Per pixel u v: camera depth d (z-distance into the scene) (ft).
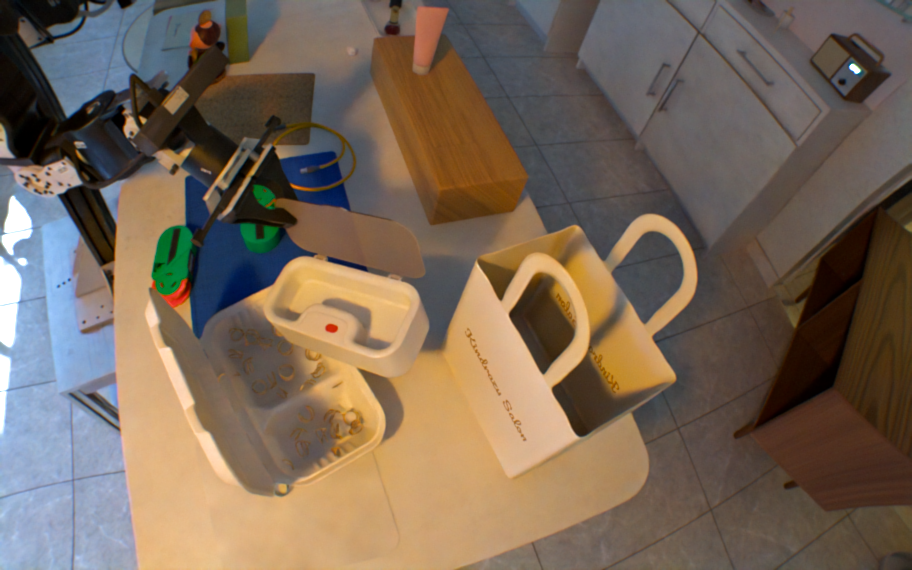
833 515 4.718
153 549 1.614
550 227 6.139
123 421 1.854
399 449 2.074
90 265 2.798
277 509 1.831
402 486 1.992
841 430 3.529
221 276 2.312
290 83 3.107
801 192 5.595
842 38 4.260
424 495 1.988
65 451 3.677
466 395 2.223
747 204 5.413
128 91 1.454
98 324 2.899
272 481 1.755
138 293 2.179
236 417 1.847
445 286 2.534
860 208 4.956
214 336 2.028
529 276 1.481
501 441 2.032
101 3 2.224
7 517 3.322
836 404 3.461
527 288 2.259
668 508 4.530
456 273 2.586
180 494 1.763
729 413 5.234
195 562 1.632
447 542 1.896
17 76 1.385
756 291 6.321
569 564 4.107
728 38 5.082
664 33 6.005
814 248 5.634
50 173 1.581
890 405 3.425
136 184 2.496
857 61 4.069
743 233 6.188
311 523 1.831
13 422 3.686
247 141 1.762
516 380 1.751
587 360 2.128
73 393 2.738
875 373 3.583
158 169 2.577
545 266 1.392
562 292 2.156
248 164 1.734
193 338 1.935
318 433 2.032
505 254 1.849
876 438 3.304
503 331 1.732
